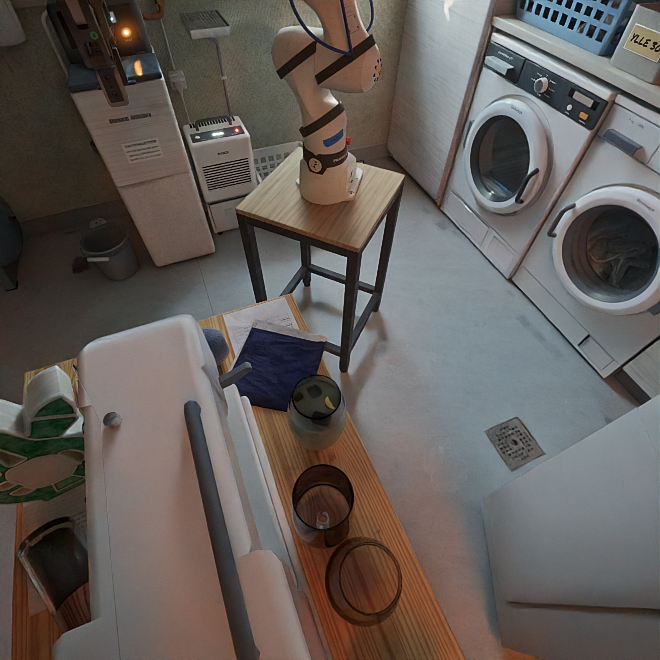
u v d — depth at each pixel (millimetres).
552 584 752
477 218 1838
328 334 1589
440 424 1360
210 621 209
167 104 1272
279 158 2157
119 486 253
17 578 454
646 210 1093
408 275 1803
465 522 1168
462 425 1359
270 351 651
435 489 1226
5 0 1177
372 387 1445
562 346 1573
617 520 594
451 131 1767
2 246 1544
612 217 1533
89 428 279
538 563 810
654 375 1263
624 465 589
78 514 500
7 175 1677
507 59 1389
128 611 210
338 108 876
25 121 1552
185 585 219
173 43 1553
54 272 1780
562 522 738
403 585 460
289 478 535
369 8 1736
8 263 1637
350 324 1203
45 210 1862
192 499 248
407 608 446
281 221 996
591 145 1227
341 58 743
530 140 1368
